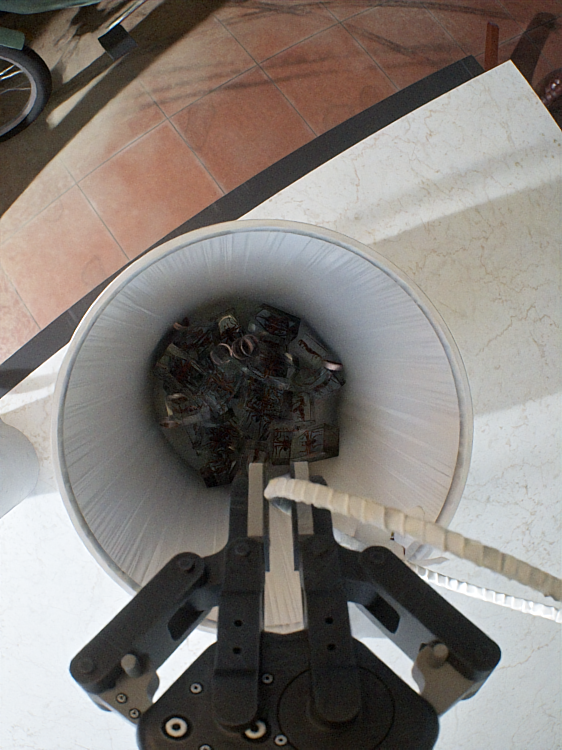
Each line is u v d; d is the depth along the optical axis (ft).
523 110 1.954
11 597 1.846
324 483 0.660
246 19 4.481
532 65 4.779
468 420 0.953
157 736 0.384
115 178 4.453
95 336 0.965
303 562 0.545
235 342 1.766
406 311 1.033
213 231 0.895
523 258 1.978
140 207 4.489
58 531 1.856
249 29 4.490
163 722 0.396
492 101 1.939
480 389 1.982
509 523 2.025
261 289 1.604
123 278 0.884
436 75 1.922
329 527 0.603
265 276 1.386
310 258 1.097
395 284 0.971
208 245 0.974
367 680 0.431
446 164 1.931
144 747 0.377
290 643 0.469
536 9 4.762
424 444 1.142
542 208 1.979
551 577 0.402
